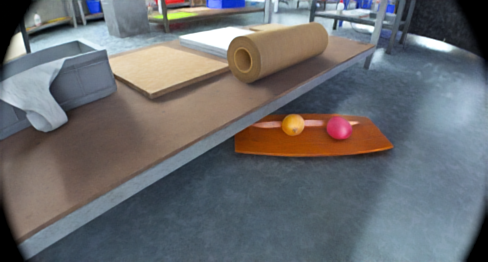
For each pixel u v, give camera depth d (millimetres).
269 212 547
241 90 730
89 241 466
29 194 359
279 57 755
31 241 303
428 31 2220
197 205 561
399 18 1662
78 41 755
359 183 627
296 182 629
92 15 3261
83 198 363
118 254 448
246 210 551
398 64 1606
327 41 984
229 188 608
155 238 484
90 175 408
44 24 2804
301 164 690
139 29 2311
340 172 663
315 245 477
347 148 718
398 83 1277
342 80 1274
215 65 869
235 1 3253
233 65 784
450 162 697
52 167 421
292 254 461
